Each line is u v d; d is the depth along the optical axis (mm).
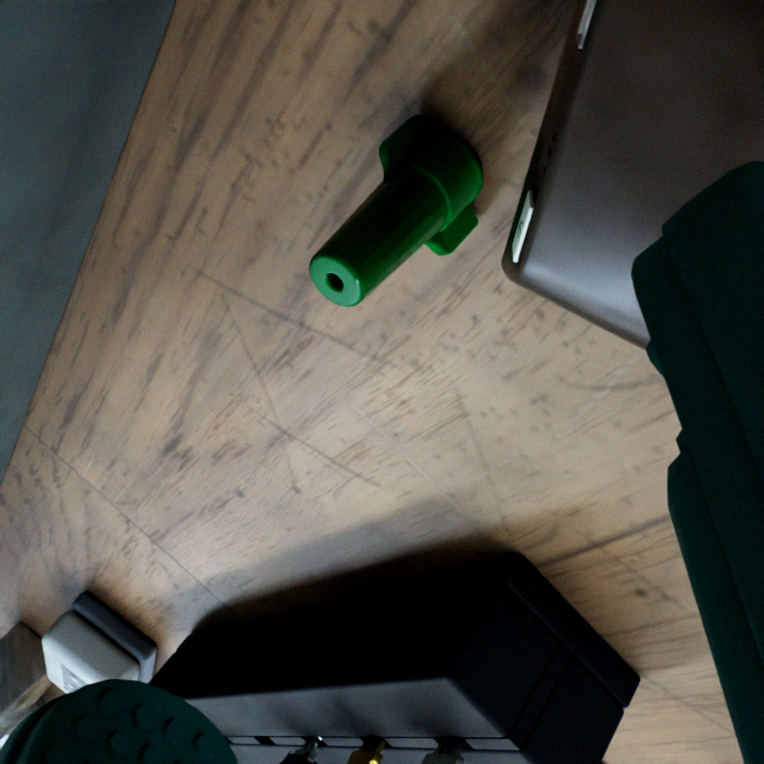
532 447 190
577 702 213
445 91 145
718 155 88
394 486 230
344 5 145
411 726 226
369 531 251
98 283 244
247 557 309
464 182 147
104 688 105
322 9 148
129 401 281
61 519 392
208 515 304
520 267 112
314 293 197
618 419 172
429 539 237
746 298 52
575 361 168
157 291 231
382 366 200
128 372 268
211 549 322
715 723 220
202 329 231
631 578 201
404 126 147
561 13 127
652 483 178
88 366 280
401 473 224
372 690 224
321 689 244
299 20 152
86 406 301
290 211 184
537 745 204
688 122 88
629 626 213
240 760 339
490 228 158
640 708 234
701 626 199
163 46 173
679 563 189
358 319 194
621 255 102
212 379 244
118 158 201
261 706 282
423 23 140
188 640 391
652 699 228
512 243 116
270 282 203
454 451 206
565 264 107
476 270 167
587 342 163
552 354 170
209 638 368
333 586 287
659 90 87
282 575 303
